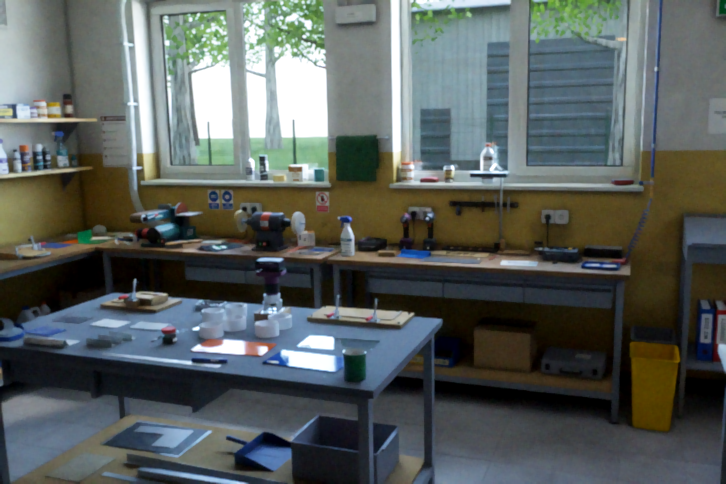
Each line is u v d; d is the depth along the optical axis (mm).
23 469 3678
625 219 4478
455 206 4852
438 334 5053
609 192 4484
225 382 2581
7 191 5257
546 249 4334
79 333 3061
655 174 4372
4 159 5041
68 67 5766
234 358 2690
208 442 3488
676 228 4381
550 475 3501
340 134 5059
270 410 4368
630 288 4537
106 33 5614
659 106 4299
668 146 4319
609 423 4080
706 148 4248
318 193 5196
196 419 4258
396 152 5002
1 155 5018
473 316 4939
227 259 4808
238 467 3228
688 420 4097
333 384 2401
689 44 4187
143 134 5674
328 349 2773
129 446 3452
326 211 5197
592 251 4376
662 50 4242
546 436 3931
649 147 4358
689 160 4291
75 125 5624
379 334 2954
